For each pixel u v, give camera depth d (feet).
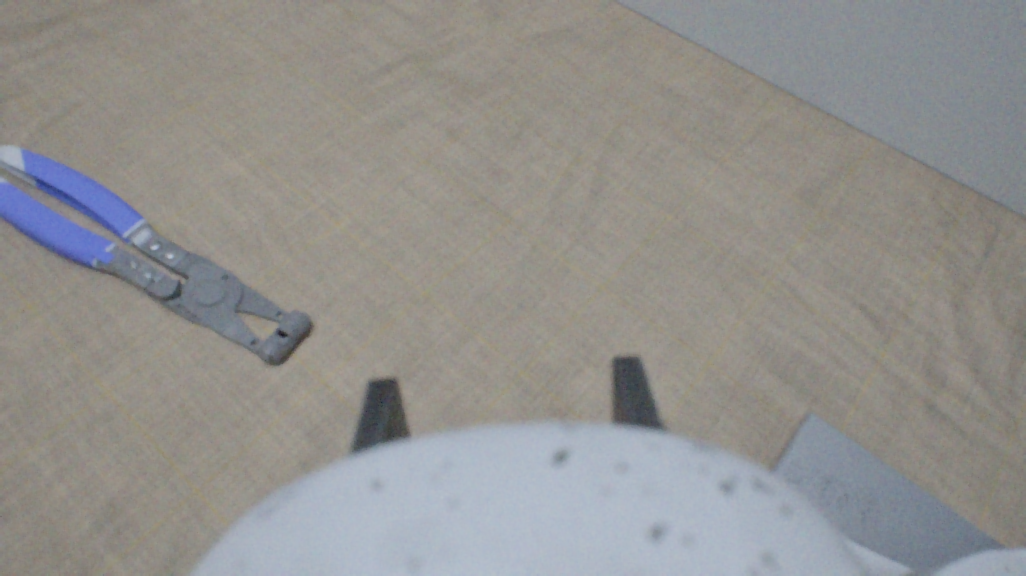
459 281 1.135
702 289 1.167
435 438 0.202
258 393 0.987
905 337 1.143
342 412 0.981
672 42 1.591
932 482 0.993
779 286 1.185
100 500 0.881
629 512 0.167
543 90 1.447
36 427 0.931
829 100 1.458
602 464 0.183
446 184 1.263
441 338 1.067
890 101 1.371
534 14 1.611
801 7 1.370
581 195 1.275
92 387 0.971
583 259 1.185
